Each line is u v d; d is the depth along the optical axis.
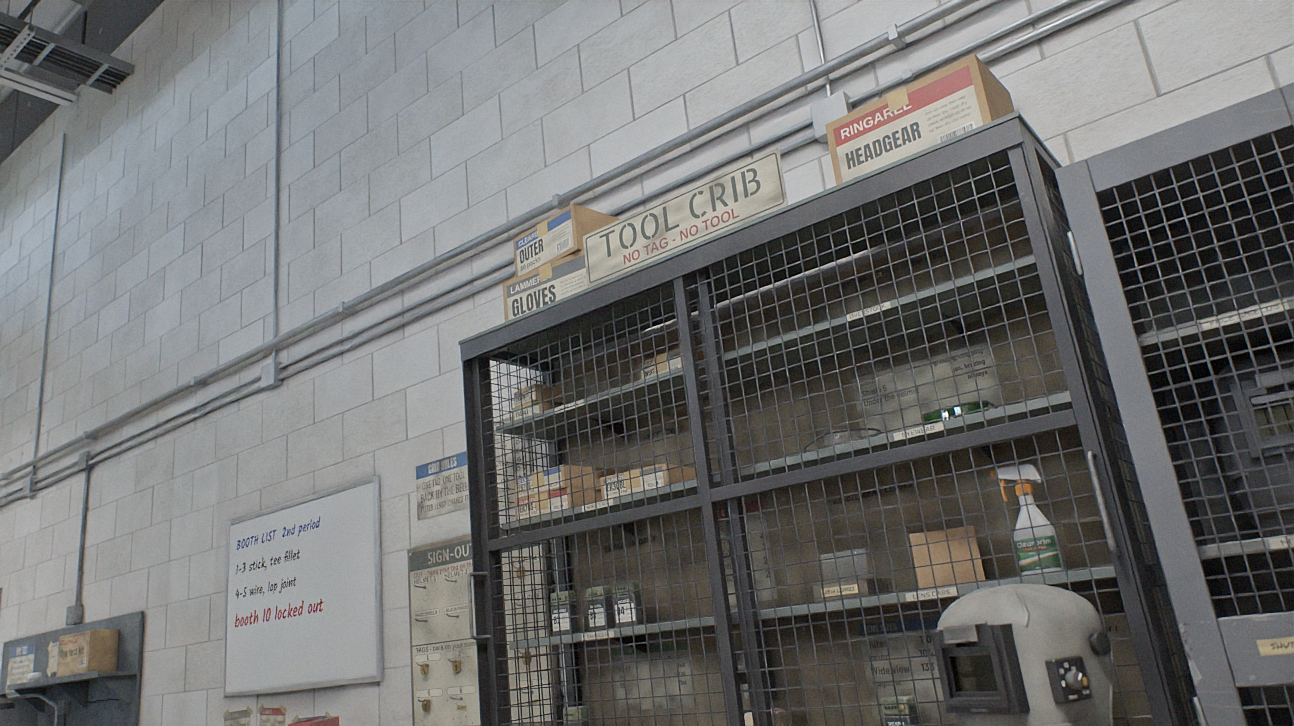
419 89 3.805
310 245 4.122
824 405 2.389
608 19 3.169
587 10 3.244
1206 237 1.903
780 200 2.122
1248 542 1.424
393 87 3.930
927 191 2.092
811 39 2.628
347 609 3.479
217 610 4.075
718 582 2.059
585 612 2.762
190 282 4.798
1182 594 1.428
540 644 2.472
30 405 5.906
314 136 4.275
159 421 4.742
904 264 2.318
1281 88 1.464
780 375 2.451
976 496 2.109
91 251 5.718
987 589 1.526
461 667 3.019
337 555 3.577
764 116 2.685
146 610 4.478
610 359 2.877
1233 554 1.404
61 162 6.282
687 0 2.954
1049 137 2.159
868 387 2.320
